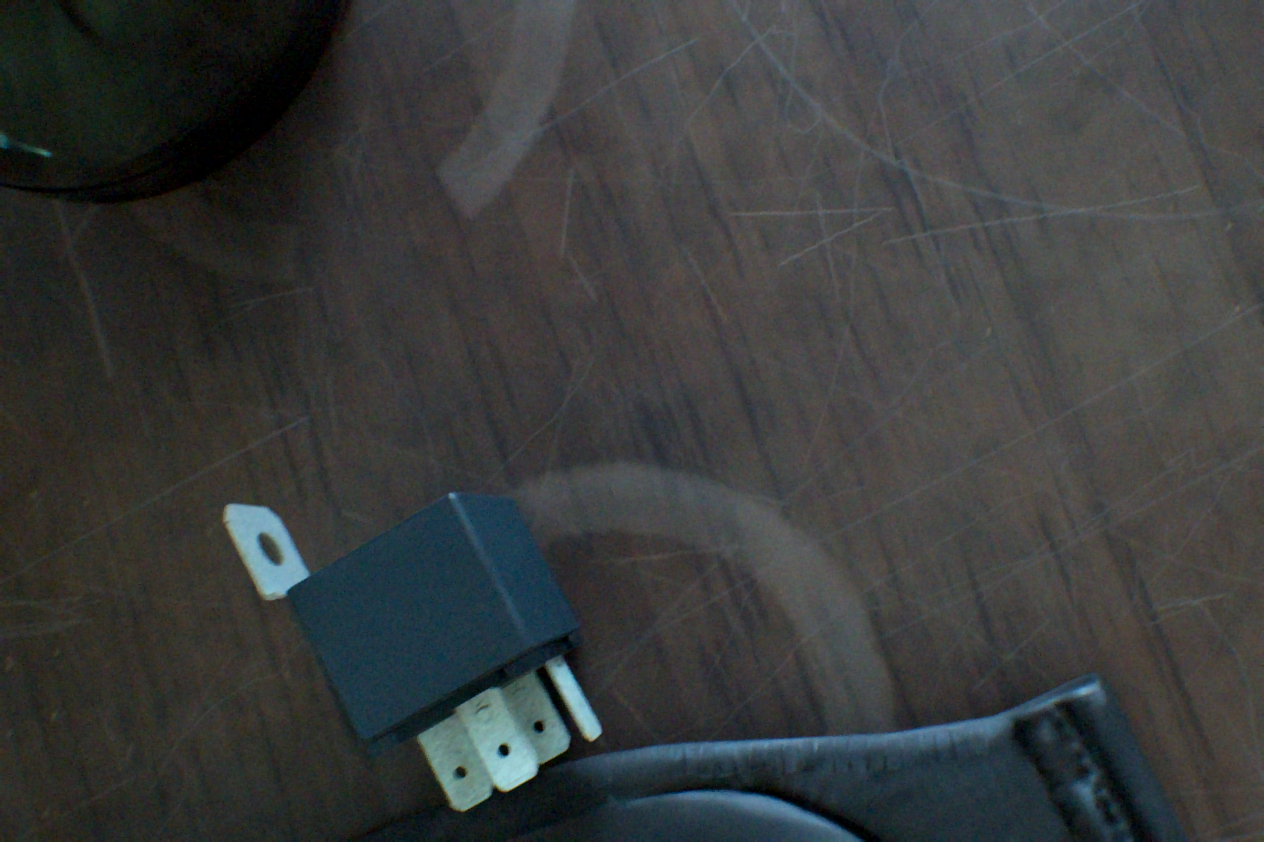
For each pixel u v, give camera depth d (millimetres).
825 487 165
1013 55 165
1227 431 156
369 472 176
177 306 184
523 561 158
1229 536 155
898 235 166
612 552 169
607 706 168
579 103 175
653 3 174
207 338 183
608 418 171
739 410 168
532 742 163
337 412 178
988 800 150
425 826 163
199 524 180
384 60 181
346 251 180
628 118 174
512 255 175
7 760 183
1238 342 157
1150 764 155
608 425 171
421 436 175
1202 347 158
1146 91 161
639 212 172
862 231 167
